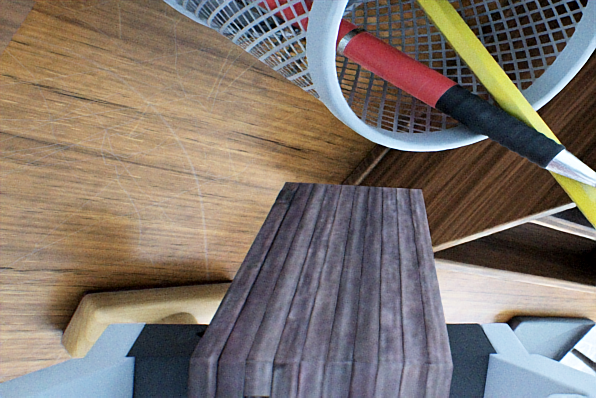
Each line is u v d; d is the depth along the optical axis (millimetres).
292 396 107
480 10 310
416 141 192
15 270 268
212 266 322
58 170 251
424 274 141
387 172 320
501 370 123
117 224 279
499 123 195
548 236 463
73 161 252
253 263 139
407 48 301
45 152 244
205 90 261
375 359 108
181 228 297
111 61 236
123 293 294
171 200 285
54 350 304
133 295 295
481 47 203
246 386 106
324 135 307
